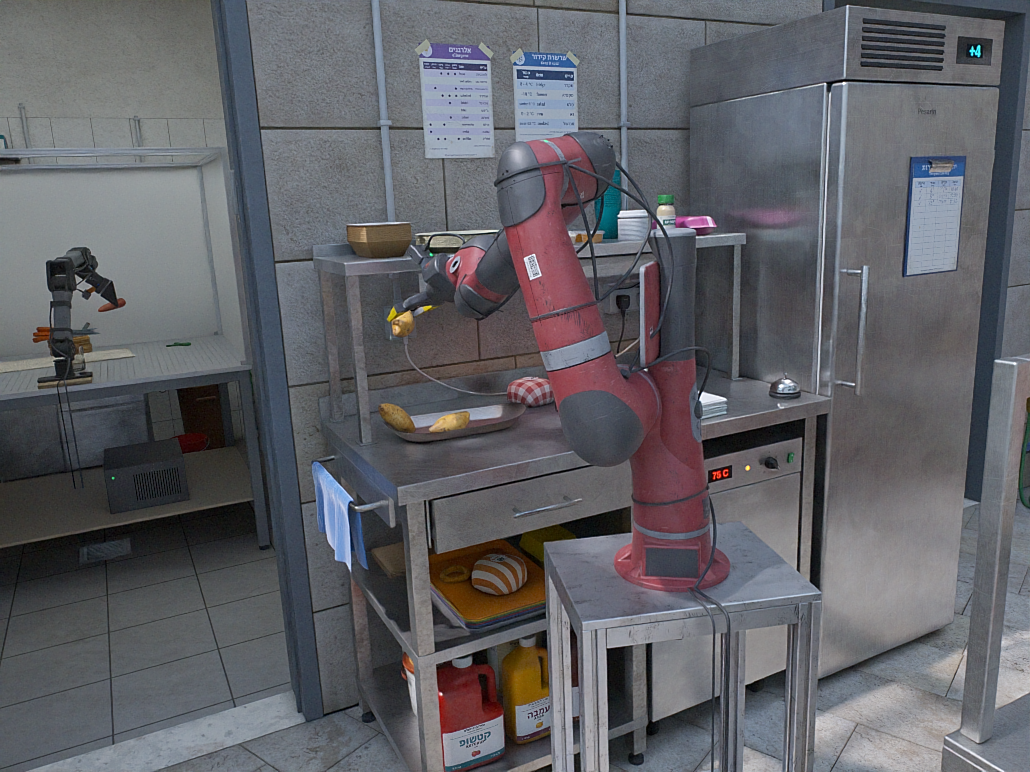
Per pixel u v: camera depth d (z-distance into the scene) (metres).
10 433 4.085
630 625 1.318
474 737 1.891
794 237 2.205
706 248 2.529
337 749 2.213
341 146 2.093
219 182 3.475
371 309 2.209
